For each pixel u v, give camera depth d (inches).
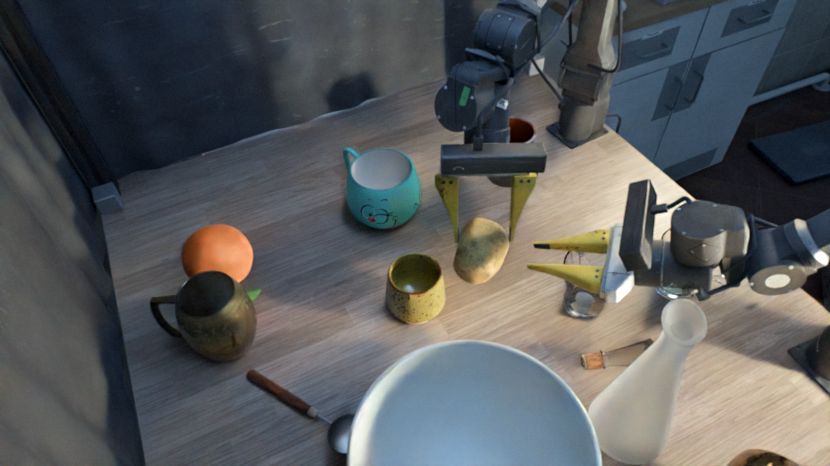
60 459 20.78
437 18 45.84
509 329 33.21
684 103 73.90
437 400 28.83
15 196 25.19
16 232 24.45
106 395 27.38
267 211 40.19
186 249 32.41
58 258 27.89
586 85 40.27
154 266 37.21
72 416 22.62
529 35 26.95
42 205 29.60
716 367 31.20
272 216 39.85
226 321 29.54
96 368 27.33
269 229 39.04
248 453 28.91
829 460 27.76
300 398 29.95
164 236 38.93
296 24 41.02
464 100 26.15
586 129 43.23
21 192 27.59
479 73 25.68
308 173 42.67
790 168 90.10
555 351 32.16
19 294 21.90
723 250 24.95
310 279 36.09
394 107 47.74
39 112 35.89
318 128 46.21
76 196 37.75
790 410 29.47
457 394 28.94
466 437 28.59
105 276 35.42
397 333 33.27
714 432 28.85
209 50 39.61
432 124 46.07
